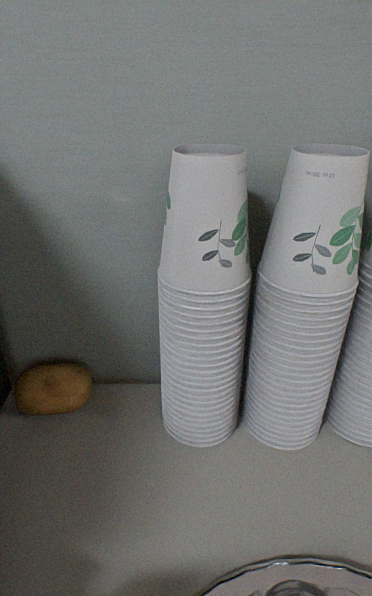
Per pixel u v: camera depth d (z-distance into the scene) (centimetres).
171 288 33.1
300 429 39.9
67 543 33.5
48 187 39.5
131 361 51.2
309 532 34.3
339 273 31.3
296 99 35.5
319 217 29.5
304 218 30.0
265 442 42.0
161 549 33.0
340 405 41.7
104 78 34.6
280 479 38.6
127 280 45.0
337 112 36.0
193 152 33.1
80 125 36.6
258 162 38.3
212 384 37.3
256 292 36.8
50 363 51.3
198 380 37.2
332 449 41.7
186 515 35.5
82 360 51.1
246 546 33.2
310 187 29.1
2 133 36.9
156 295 46.0
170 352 37.3
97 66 34.2
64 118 36.3
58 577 31.4
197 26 32.7
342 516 35.5
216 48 33.5
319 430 43.9
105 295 46.0
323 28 32.9
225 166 28.4
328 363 36.4
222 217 29.8
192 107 35.8
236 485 38.1
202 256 30.8
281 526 34.7
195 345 34.8
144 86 34.9
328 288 31.6
